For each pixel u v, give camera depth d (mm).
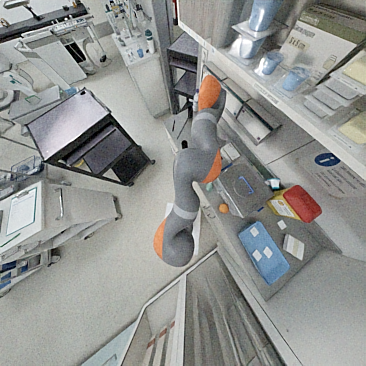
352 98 210
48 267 1356
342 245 484
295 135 455
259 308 507
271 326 433
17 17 2673
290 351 357
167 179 1690
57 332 1143
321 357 319
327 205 466
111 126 861
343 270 452
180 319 707
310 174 471
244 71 329
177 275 1260
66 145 702
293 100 276
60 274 1323
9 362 1084
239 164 616
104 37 3587
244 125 605
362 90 186
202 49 694
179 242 396
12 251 699
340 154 228
